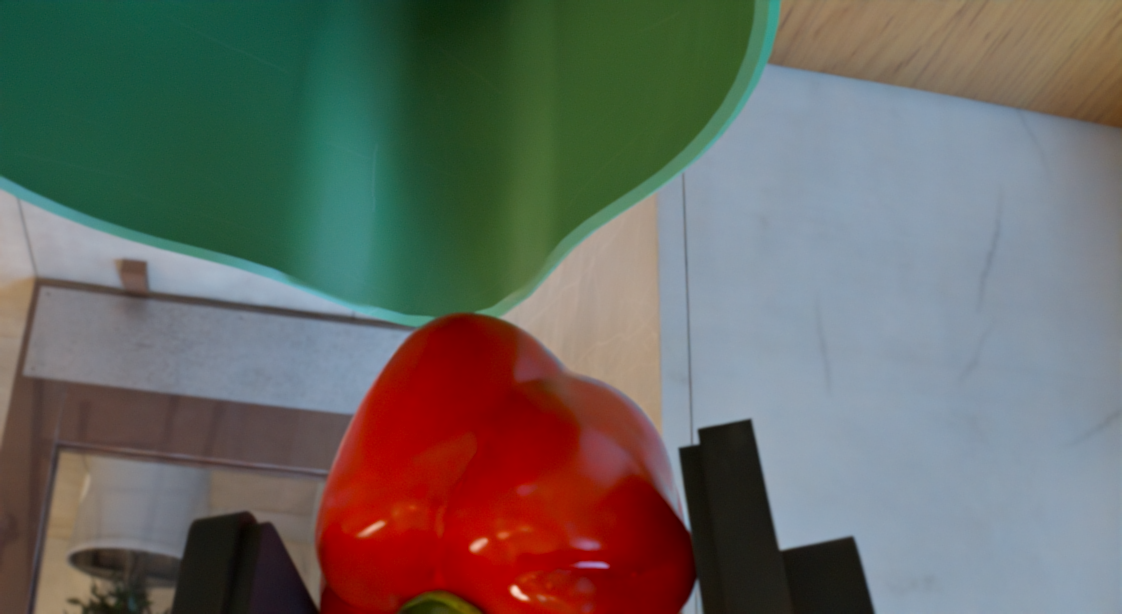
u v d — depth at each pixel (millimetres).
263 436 2233
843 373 368
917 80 416
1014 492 363
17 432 2127
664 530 121
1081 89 417
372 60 201
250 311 2331
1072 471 371
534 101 189
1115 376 390
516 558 116
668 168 156
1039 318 393
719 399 356
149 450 2172
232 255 176
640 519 120
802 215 390
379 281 189
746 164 394
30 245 2171
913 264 391
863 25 393
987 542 354
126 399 2202
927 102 422
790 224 387
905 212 399
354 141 194
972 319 387
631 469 123
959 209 405
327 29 198
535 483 118
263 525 124
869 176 402
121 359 2229
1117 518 367
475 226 194
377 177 195
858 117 412
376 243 191
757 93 407
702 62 152
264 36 191
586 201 168
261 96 187
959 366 378
